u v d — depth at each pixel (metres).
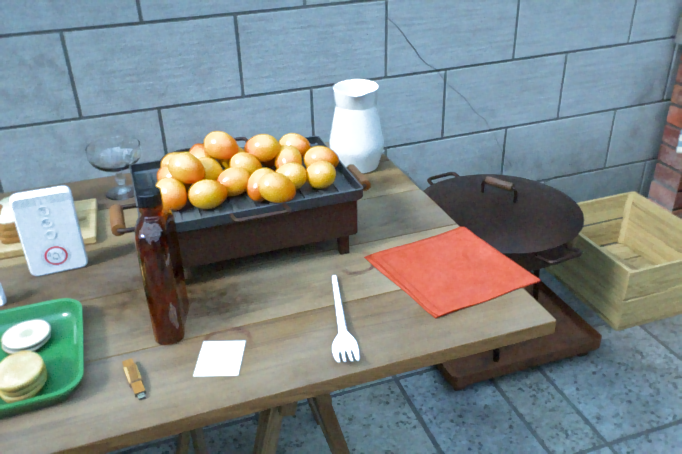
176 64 1.737
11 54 1.603
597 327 2.085
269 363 0.878
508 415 1.778
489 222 1.771
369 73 1.927
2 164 1.711
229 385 0.845
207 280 1.049
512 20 2.001
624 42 2.171
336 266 1.075
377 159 1.365
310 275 1.054
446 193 1.929
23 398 0.820
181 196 1.002
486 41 2.004
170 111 1.788
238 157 1.066
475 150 2.174
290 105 1.892
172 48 1.716
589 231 2.412
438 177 2.101
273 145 1.085
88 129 1.740
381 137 1.352
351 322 0.948
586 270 2.147
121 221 1.028
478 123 2.130
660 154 2.408
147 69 1.720
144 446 1.725
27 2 1.564
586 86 2.202
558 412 1.783
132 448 1.721
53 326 0.957
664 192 2.424
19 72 1.626
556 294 2.114
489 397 1.836
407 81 1.979
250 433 1.751
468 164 2.191
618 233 2.465
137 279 1.057
